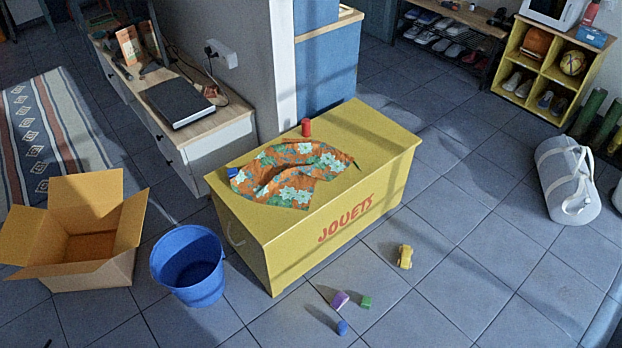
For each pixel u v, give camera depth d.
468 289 1.543
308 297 1.535
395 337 1.408
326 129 1.593
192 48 1.987
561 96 2.485
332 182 1.374
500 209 1.849
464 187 1.961
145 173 2.061
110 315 1.468
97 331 1.417
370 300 1.480
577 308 1.452
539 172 1.939
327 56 1.564
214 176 1.403
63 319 1.446
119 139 2.282
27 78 2.909
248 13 1.332
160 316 1.472
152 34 1.742
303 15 1.346
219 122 1.606
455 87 2.657
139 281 1.585
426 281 1.577
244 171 1.413
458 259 1.650
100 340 1.391
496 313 1.461
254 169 1.425
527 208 1.850
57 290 1.517
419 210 1.855
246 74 1.598
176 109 1.601
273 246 1.262
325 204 1.302
